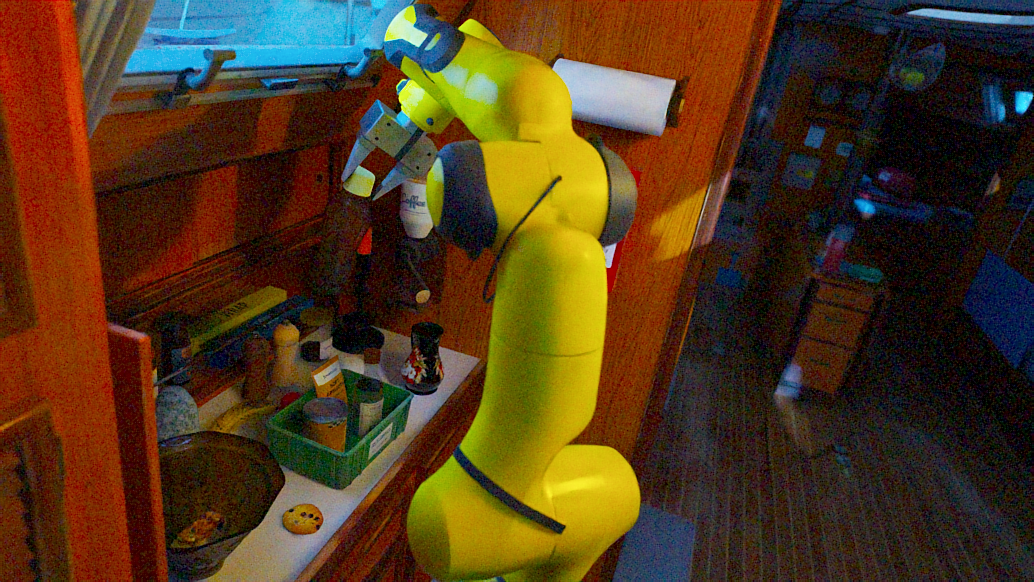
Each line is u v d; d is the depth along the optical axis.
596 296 0.583
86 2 0.523
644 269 1.423
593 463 0.681
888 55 3.665
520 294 0.576
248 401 1.279
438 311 1.630
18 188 0.406
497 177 0.607
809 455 3.099
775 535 2.549
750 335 4.280
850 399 3.681
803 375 3.507
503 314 0.592
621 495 0.676
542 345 0.575
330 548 0.977
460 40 0.767
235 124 0.994
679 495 2.679
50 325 0.472
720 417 3.284
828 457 3.109
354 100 1.272
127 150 0.832
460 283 1.583
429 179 0.632
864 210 5.463
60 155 0.445
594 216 0.642
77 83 0.443
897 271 5.517
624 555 2.324
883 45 4.187
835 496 2.837
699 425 3.185
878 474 3.042
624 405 1.552
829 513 2.724
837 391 3.486
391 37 0.911
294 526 1.043
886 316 5.018
